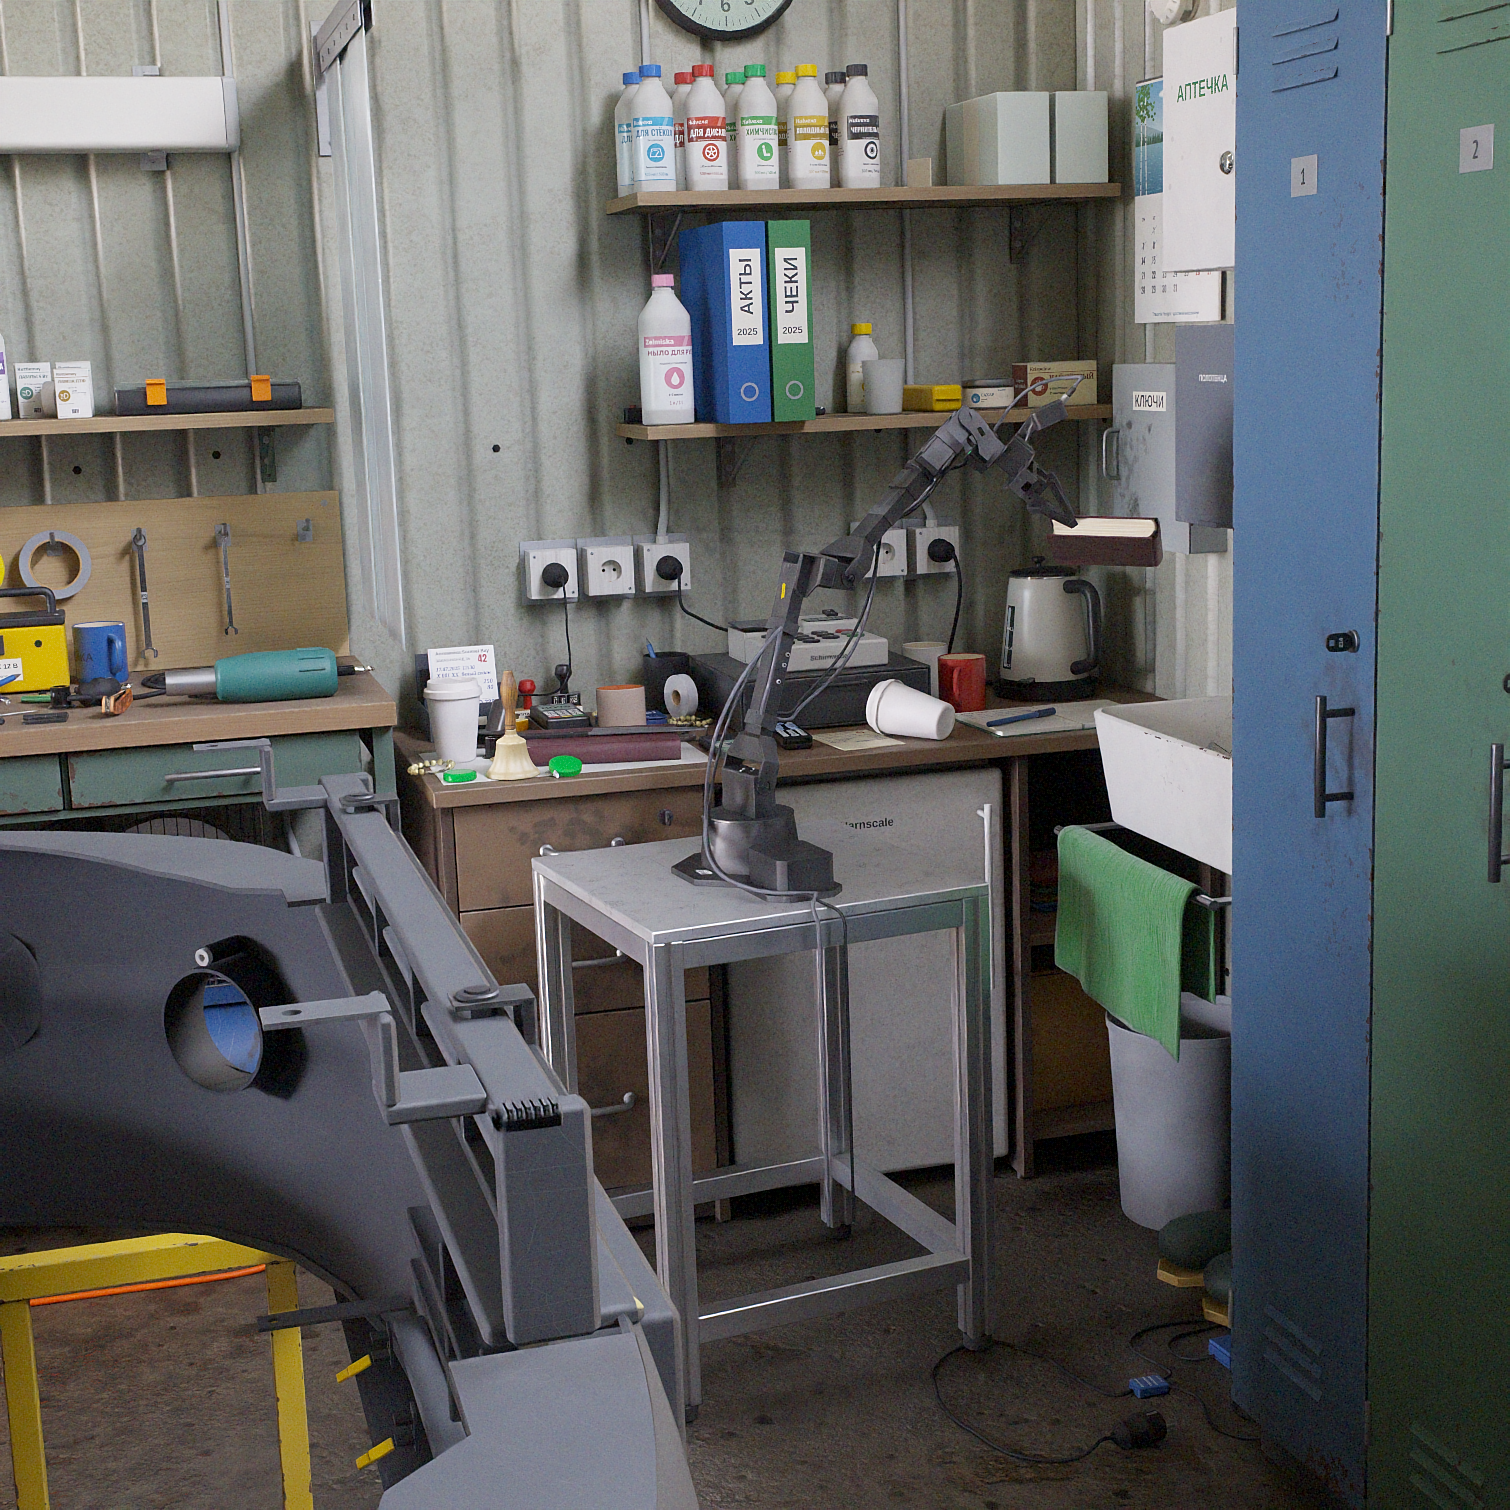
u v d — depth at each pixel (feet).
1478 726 7.021
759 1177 11.139
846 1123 11.289
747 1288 10.870
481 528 12.527
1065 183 12.338
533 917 11.028
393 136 12.047
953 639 12.976
